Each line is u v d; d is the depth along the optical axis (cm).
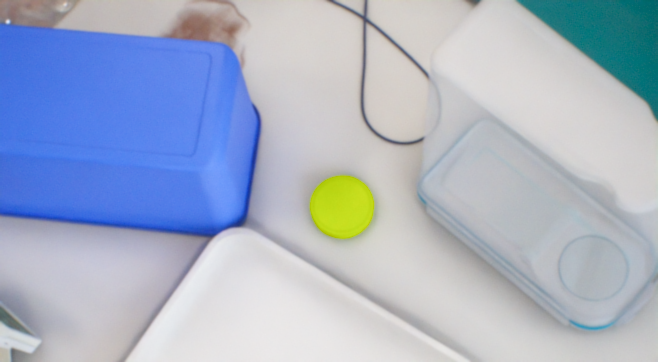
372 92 143.3
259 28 146.7
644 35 139.1
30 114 130.0
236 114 131.6
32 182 133.8
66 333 136.6
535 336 133.3
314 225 138.7
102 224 139.4
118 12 148.6
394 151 140.9
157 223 138.5
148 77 130.4
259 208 139.7
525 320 133.9
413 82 143.4
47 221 140.8
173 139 128.1
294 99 143.6
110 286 138.0
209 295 136.6
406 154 140.7
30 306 137.8
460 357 130.8
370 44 145.2
